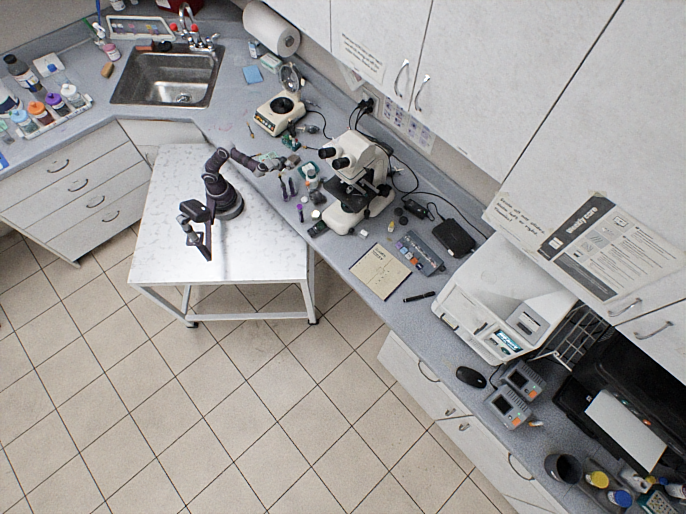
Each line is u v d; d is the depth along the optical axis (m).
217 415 2.144
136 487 1.988
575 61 0.671
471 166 1.505
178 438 2.093
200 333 2.345
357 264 1.559
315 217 1.637
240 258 1.693
